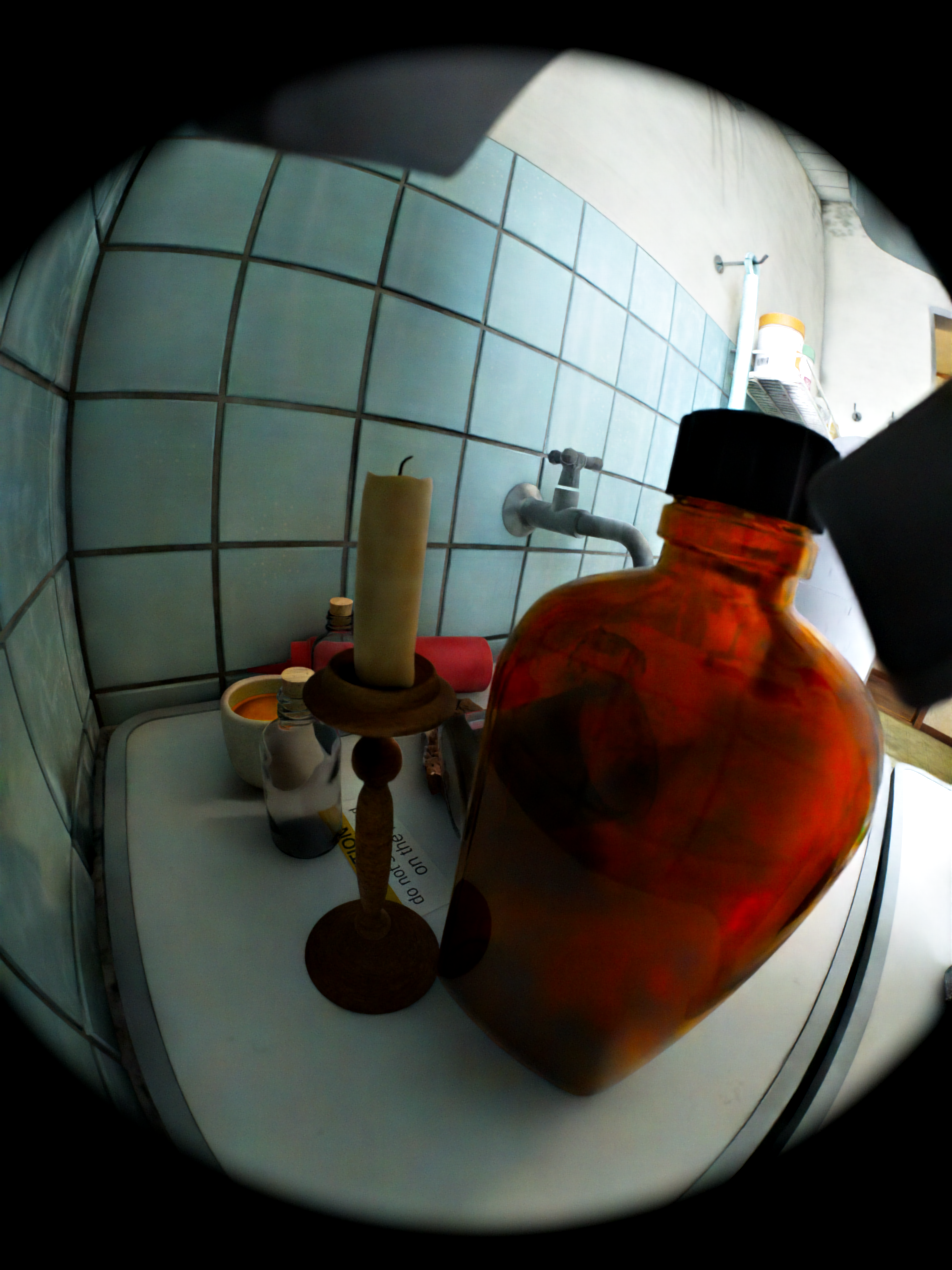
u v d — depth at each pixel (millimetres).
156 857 173
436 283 301
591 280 391
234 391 250
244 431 267
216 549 289
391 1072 111
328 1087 99
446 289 309
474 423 382
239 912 161
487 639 507
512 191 291
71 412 186
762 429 57
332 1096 96
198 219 174
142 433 222
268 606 328
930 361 711
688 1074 111
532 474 451
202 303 208
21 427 111
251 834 206
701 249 481
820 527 62
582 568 565
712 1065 114
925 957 135
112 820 181
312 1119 85
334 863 202
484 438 399
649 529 638
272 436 281
